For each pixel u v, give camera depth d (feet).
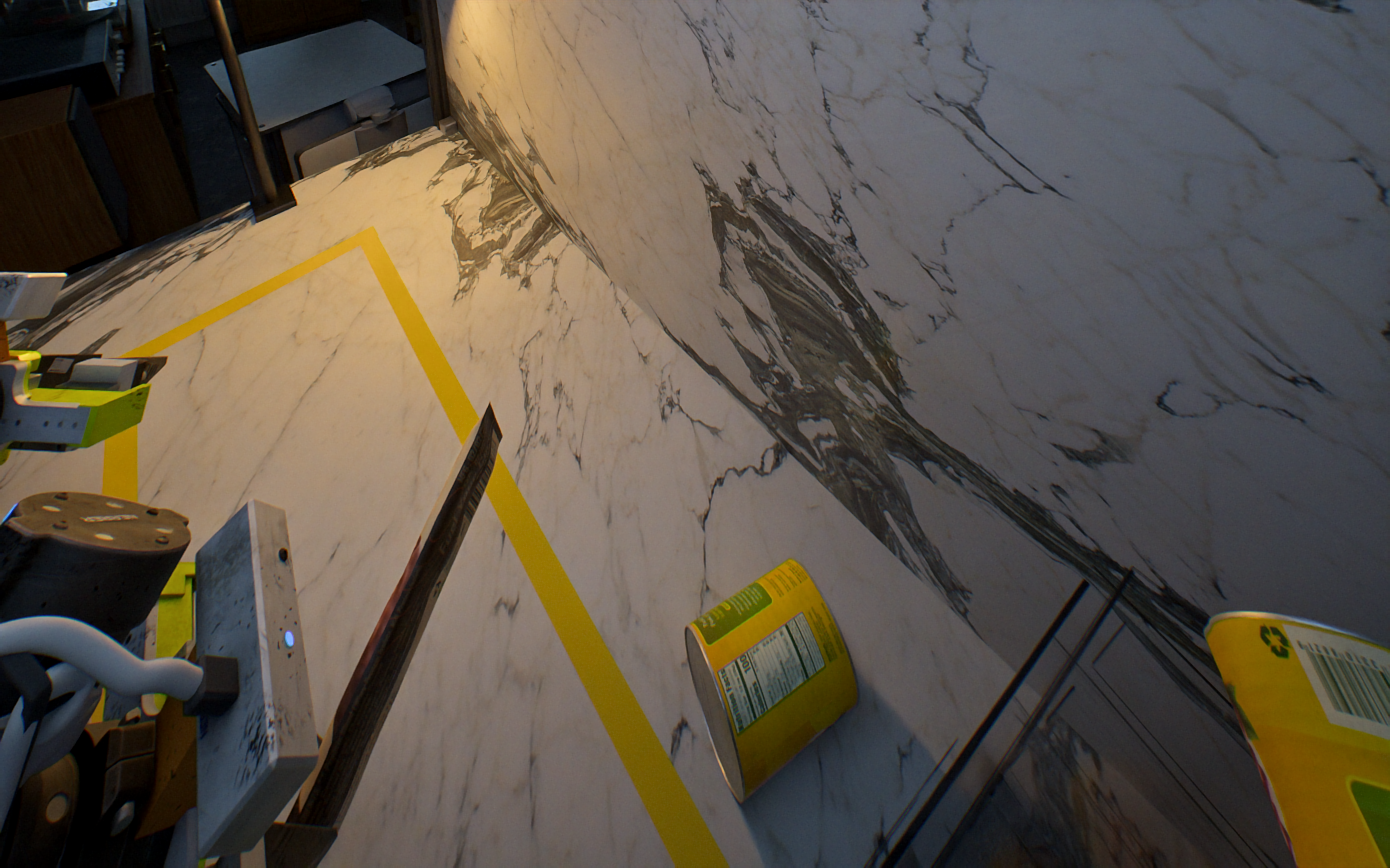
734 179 1.582
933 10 1.041
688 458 1.674
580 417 1.786
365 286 2.277
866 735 1.169
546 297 2.235
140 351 1.988
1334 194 0.711
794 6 1.279
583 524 1.514
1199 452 0.889
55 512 0.582
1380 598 0.769
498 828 1.056
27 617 0.502
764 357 1.672
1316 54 0.694
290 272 2.341
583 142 2.217
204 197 6.550
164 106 5.676
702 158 1.669
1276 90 0.728
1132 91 0.843
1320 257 0.734
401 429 1.745
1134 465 0.966
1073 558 1.090
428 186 2.903
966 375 1.172
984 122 1.019
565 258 2.435
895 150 1.171
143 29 6.203
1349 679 0.552
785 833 1.054
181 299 2.205
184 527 0.660
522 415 1.790
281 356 1.976
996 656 1.282
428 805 1.080
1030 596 1.183
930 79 1.077
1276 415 0.806
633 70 1.832
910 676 1.251
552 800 1.087
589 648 1.287
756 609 1.204
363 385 1.879
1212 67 0.769
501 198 2.817
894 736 1.168
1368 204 0.691
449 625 1.321
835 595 1.381
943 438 1.254
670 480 1.618
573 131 2.260
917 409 1.289
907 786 1.107
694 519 1.528
